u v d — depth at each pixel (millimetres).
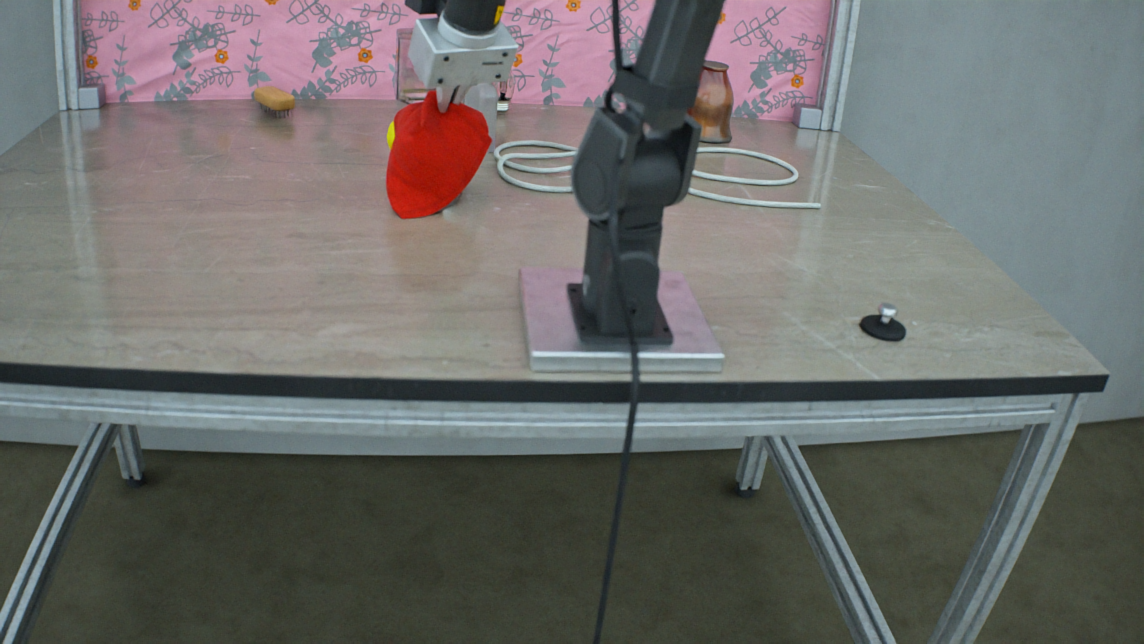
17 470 1653
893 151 1708
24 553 1445
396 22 1373
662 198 737
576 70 1444
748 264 953
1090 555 1681
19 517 1529
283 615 1436
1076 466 1988
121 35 1316
